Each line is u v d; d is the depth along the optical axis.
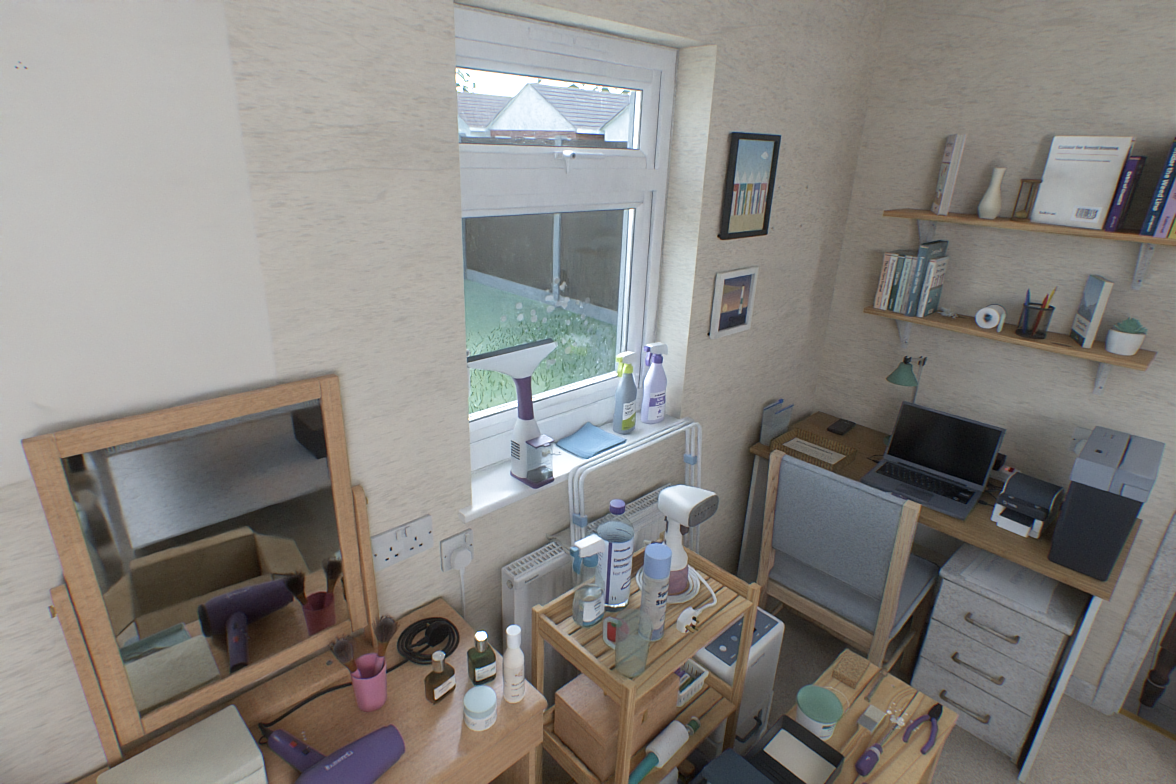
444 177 1.207
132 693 1.015
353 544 1.221
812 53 1.938
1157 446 1.692
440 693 1.214
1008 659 1.886
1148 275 1.823
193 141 0.916
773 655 1.839
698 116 1.718
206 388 1.025
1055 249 1.969
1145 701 2.181
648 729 1.476
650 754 1.420
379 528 1.341
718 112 1.711
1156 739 2.063
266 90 0.961
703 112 1.704
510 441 1.710
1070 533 1.670
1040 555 1.751
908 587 1.995
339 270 1.119
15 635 0.942
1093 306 1.833
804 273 2.314
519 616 1.620
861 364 2.512
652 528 1.947
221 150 0.943
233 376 1.048
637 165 1.761
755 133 1.806
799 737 1.441
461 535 1.497
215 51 0.903
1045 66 1.886
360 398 1.221
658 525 1.958
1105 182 1.753
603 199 1.710
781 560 2.110
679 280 1.896
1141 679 2.303
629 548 1.378
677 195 1.830
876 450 2.339
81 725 1.043
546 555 1.660
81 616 0.930
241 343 1.042
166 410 0.937
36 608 0.951
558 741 1.452
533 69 1.445
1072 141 1.800
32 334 0.854
